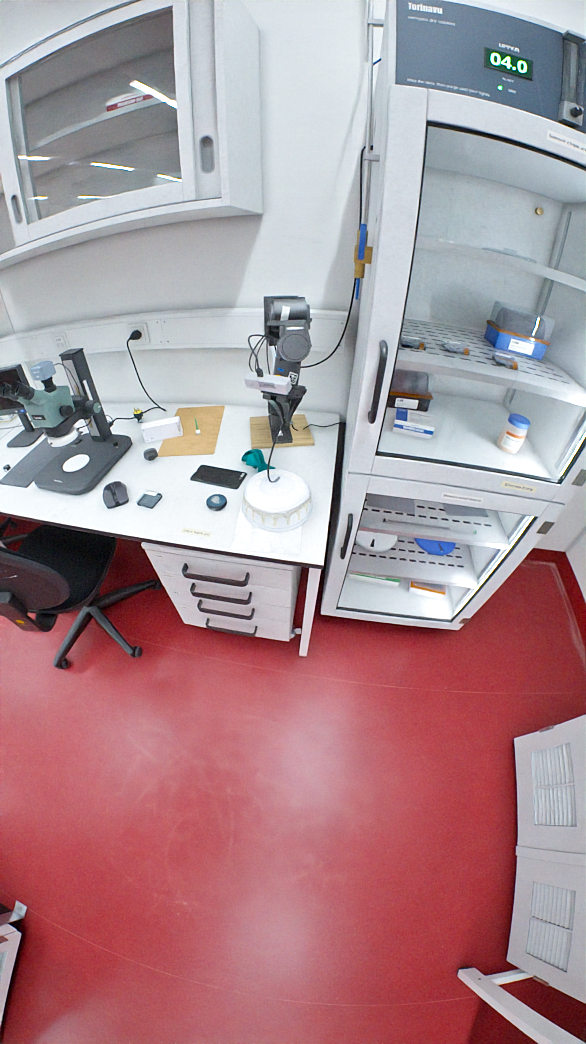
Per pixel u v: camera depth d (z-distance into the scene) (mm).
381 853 775
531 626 1347
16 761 927
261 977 463
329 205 731
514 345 706
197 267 926
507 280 744
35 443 1167
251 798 930
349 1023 309
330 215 753
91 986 350
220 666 1285
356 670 1266
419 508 1036
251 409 1279
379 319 507
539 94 171
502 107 203
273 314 589
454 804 866
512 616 1395
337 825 857
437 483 749
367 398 624
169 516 860
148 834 816
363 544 1223
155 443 1117
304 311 581
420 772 966
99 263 931
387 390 602
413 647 1325
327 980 449
